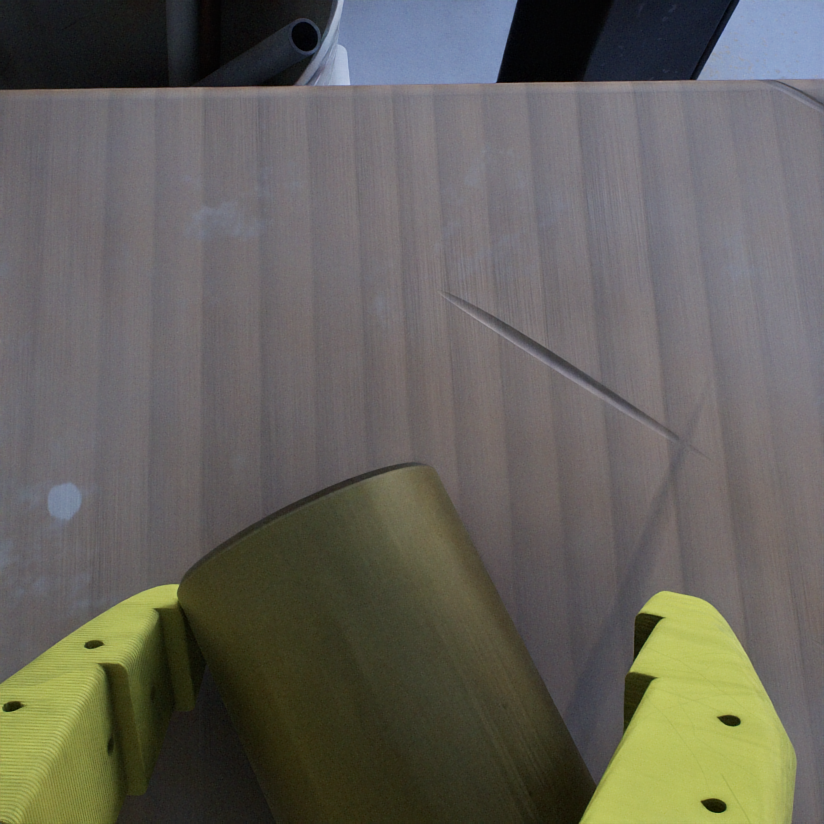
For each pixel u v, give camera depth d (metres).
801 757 0.126
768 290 0.142
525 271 0.141
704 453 0.136
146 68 1.109
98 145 0.143
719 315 0.141
